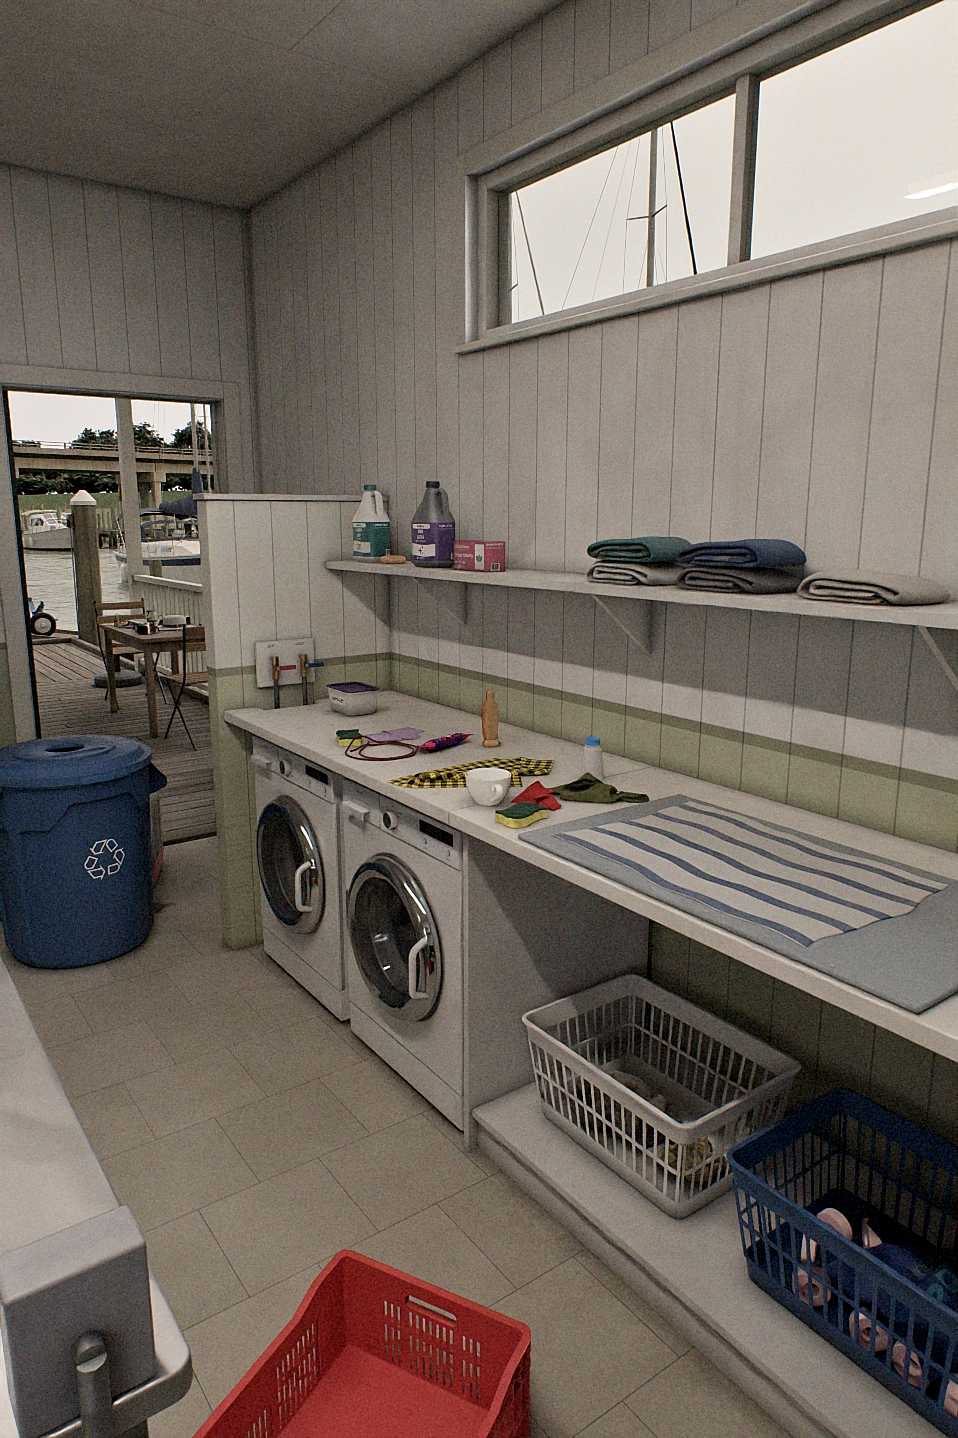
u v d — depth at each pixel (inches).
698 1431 64.39
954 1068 76.73
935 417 71.62
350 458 145.77
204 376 165.24
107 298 154.05
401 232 126.99
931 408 71.79
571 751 106.43
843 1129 77.99
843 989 53.21
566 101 98.51
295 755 116.60
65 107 122.82
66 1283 26.90
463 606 124.98
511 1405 60.23
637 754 102.23
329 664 137.14
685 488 92.32
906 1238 73.66
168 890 157.41
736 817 81.39
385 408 135.69
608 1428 64.61
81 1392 26.90
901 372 73.35
